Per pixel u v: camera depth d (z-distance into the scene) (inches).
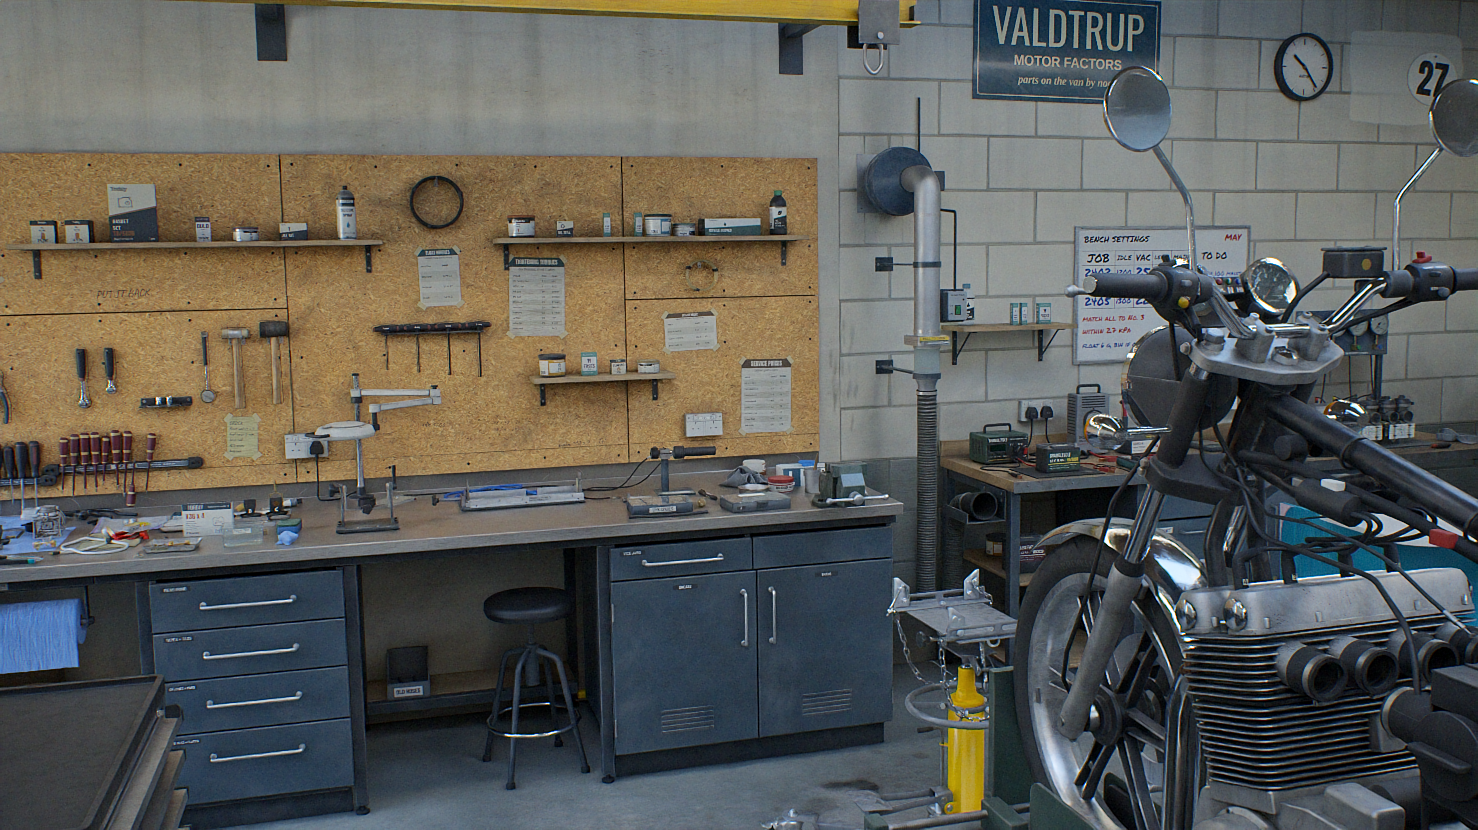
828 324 201.98
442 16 180.31
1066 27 208.02
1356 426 75.34
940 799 136.59
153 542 150.83
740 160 193.55
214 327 174.80
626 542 162.85
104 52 168.50
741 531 167.16
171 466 174.32
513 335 186.54
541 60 184.90
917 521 191.43
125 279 170.93
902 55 200.70
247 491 178.93
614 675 163.42
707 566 165.42
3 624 142.63
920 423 189.50
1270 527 200.55
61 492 171.47
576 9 146.30
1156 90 64.16
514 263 185.47
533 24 184.02
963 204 206.49
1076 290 65.89
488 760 173.26
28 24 165.57
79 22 167.26
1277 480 69.81
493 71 183.13
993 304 209.97
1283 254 225.20
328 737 153.89
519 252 185.57
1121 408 219.21
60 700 87.25
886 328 204.91
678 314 193.31
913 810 156.17
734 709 168.65
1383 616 64.46
